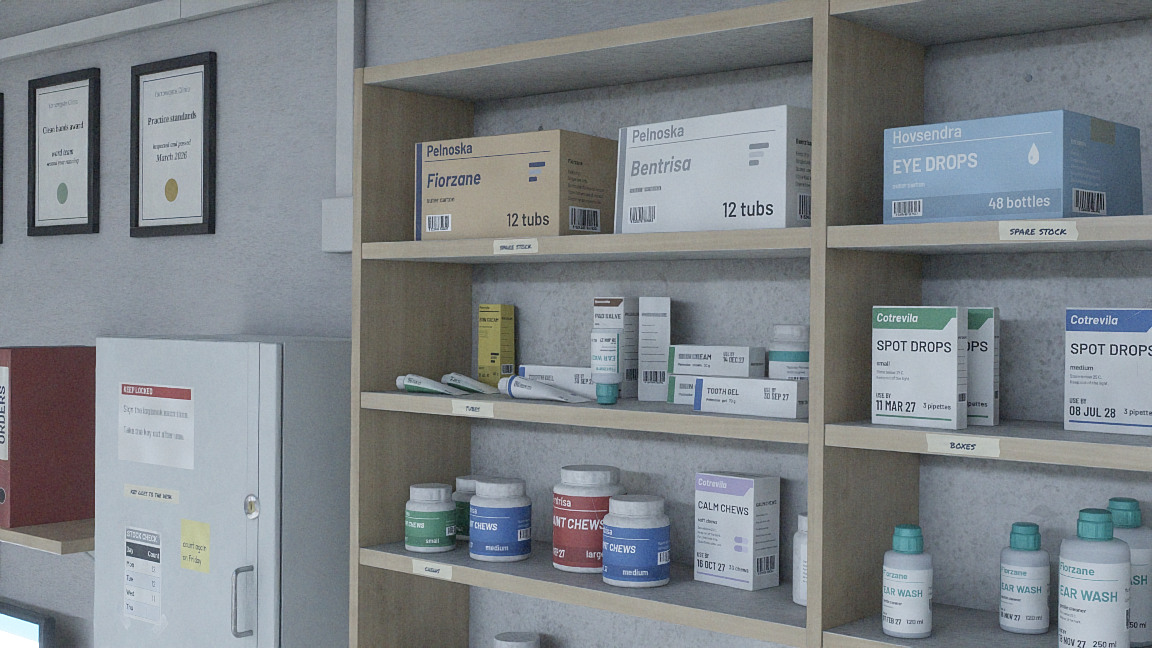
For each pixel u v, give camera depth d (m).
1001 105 1.507
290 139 2.319
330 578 1.977
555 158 1.674
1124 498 1.383
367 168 1.878
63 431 2.487
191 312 2.504
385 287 1.905
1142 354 1.312
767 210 1.473
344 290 2.229
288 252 2.322
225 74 2.437
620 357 1.657
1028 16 1.404
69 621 2.776
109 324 2.680
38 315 2.855
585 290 1.890
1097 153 1.308
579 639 1.897
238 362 1.955
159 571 2.081
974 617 1.481
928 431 1.337
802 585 1.528
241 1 2.366
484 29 2.026
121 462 2.150
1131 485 1.417
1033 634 1.405
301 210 2.300
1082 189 1.289
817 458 1.413
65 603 2.786
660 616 1.545
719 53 1.623
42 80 2.814
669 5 1.808
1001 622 1.425
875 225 1.373
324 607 1.969
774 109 1.467
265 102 2.363
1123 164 1.340
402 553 1.833
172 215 2.528
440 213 1.799
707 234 1.504
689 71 1.747
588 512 1.701
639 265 1.830
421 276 1.956
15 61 2.917
